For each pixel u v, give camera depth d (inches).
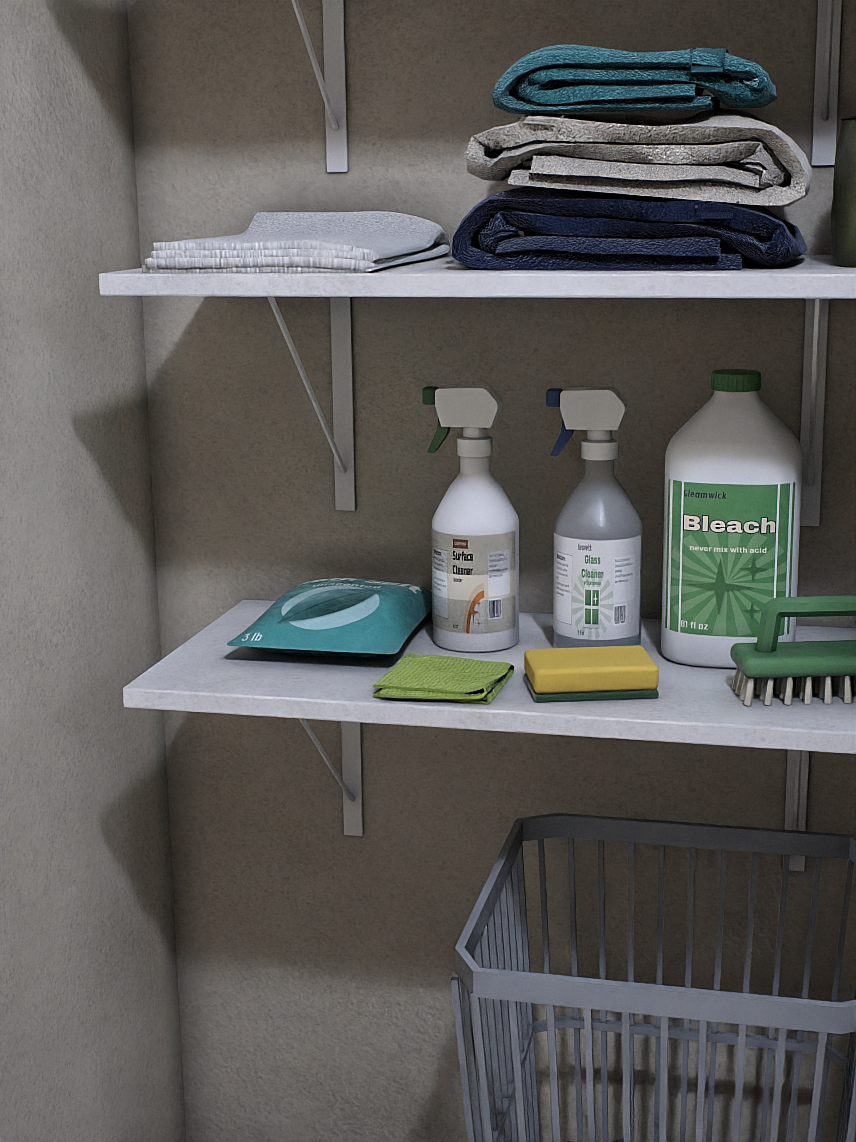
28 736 60.01
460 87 63.60
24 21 57.47
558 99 53.15
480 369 65.97
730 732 53.62
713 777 67.67
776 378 63.41
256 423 68.66
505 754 69.52
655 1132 68.15
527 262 53.59
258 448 68.90
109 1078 68.52
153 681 59.05
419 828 71.22
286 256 53.74
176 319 68.41
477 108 63.64
